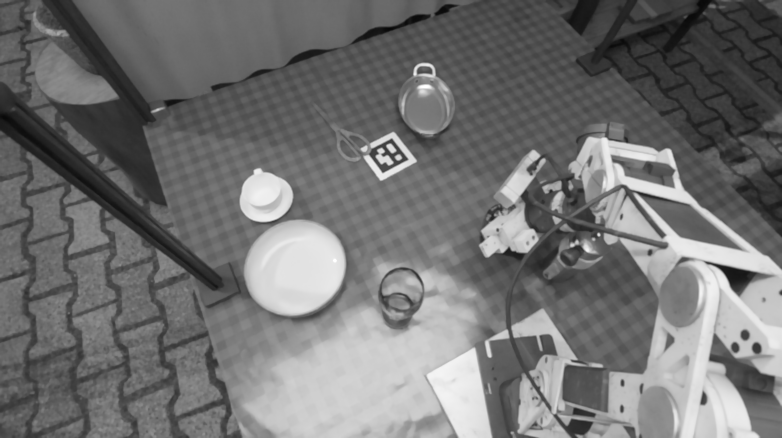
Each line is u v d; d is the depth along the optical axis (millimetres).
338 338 657
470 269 715
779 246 753
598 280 713
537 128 858
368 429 601
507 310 403
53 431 1220
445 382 620
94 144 1248
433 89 892
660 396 266
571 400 399
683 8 1788
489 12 1015
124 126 1168
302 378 629
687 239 305
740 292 295
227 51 818
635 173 405
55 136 325
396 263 716
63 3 589
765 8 2202
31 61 1872
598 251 582
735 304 232
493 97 892
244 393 617
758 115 1856
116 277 1434
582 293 702
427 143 832
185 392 1278
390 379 632
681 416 248
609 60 1985
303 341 654
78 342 1337
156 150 806
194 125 835
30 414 1236
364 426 603
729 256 278
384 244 732
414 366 642
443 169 806
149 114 814
